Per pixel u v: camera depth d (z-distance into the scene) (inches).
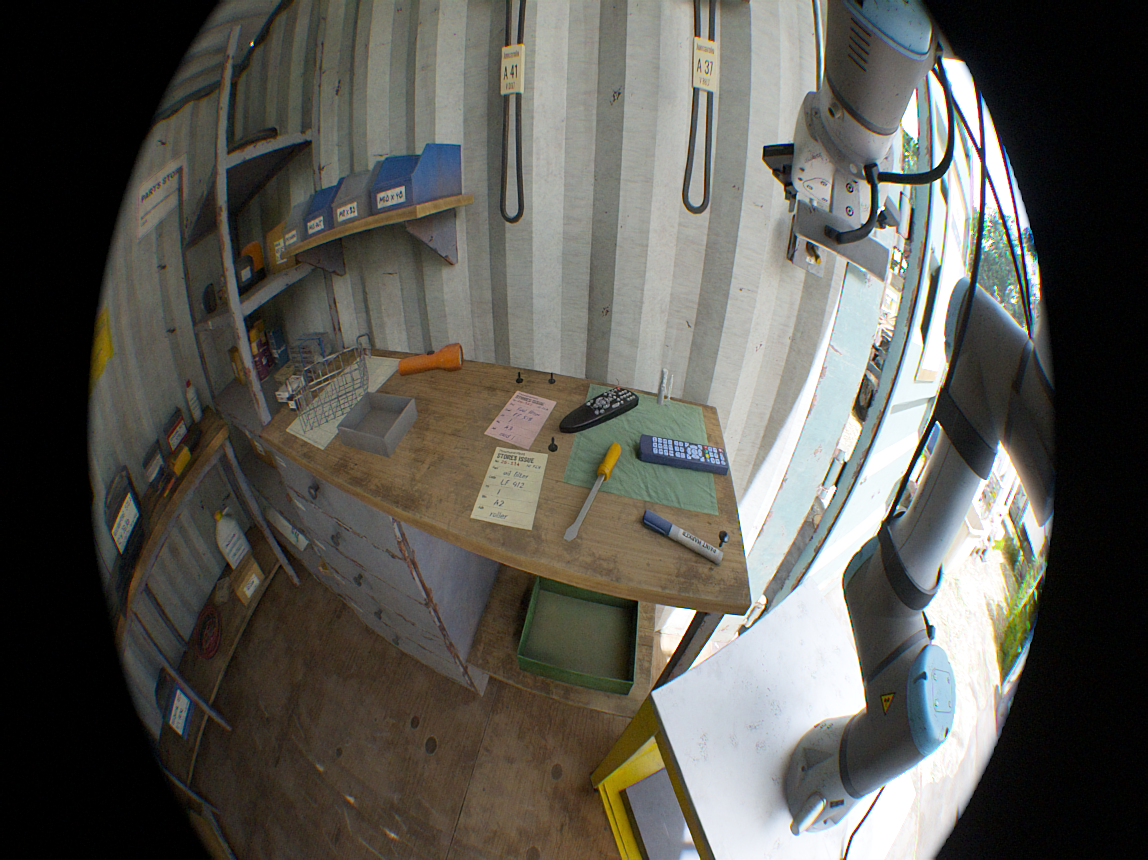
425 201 19.84
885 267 5.30
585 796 32.34
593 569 17.03
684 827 20.93
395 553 23.67
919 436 34.42
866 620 7.39
